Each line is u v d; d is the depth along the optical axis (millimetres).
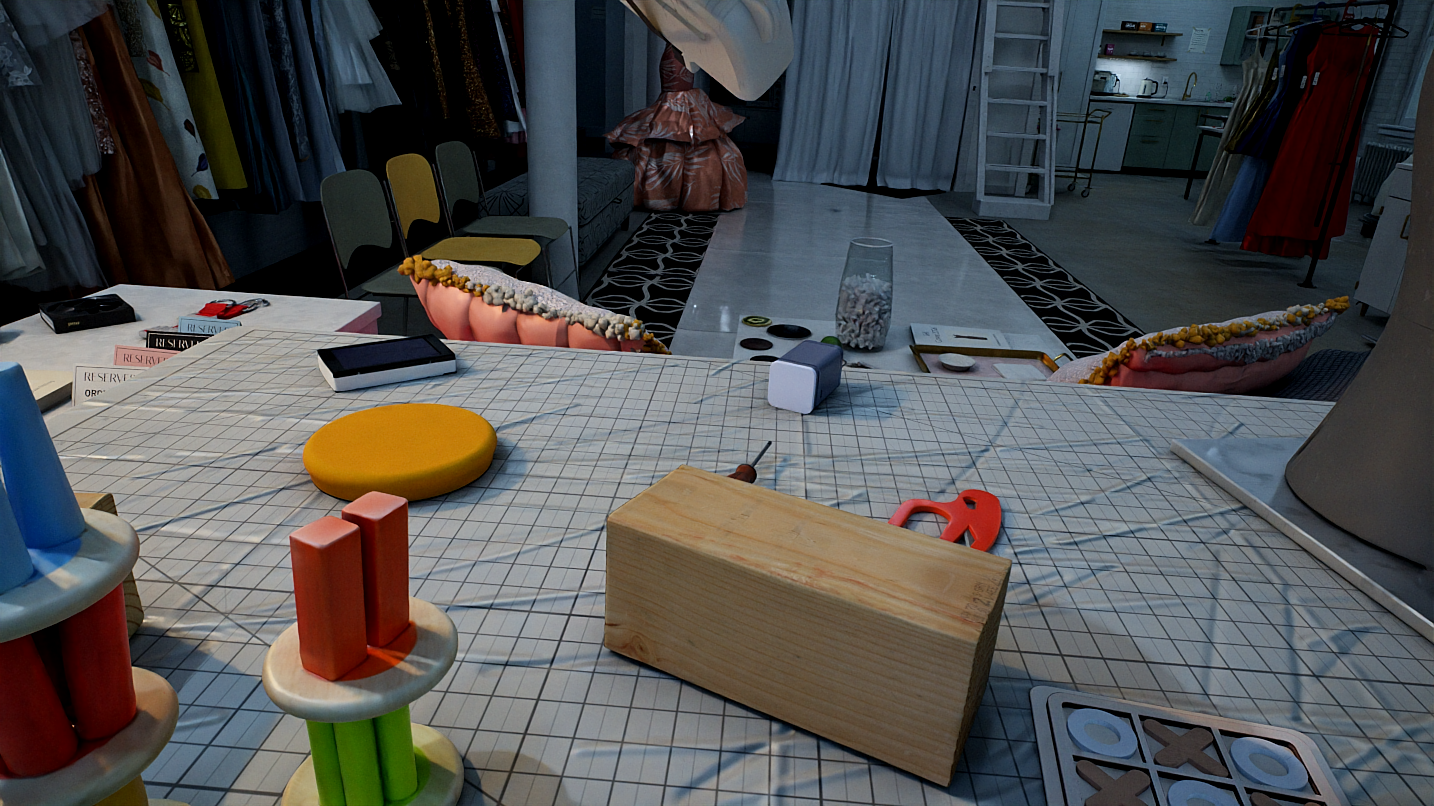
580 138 10524
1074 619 568
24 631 273
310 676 358
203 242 3169
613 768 432
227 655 493
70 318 1508
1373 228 7497
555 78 4020
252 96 3689
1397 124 9504
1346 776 453
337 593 343
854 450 789
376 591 365
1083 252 6337
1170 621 571
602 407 851
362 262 4969
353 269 4817
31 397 293
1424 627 567
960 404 907
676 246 5789
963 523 664
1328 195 5727
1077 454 807
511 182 4877
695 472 539
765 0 374
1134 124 10757
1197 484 762
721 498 510
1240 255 6543
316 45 4196
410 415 749
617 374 936
